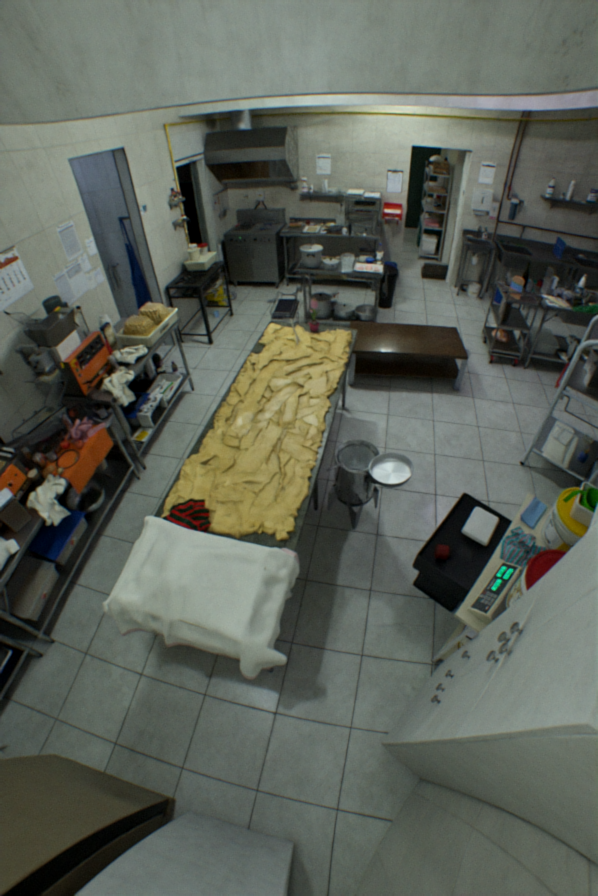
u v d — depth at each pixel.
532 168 4.186
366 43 1.203
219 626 1.469
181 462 3.351
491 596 1.582
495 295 5.347
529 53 1.147
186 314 4.880
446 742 0.839
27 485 2.177
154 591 1.520
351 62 1.251
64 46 1.382
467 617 1.592
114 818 1.137
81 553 2.512
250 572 1.645
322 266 4.140
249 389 2.653
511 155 4.119
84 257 2.874
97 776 1.535
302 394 2.587
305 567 2.646
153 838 1.168
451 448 3.366
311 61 1.270
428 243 6.397
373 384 4.019
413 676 2.104
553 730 0.424
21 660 1.977
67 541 2.432
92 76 1.427
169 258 4.207
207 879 1.011
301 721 1.955
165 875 0.977
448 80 1.233
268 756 1.821
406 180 4.737
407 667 2.145
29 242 2.289
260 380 2.724
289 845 1.446
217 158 4.336
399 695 2.032
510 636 0.979
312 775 1.747
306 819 1.599
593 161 3.961
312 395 2.555
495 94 1.243
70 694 2.012
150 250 3.802
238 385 2.664
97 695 2.021
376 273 3.975
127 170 3.123
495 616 1.476
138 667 2.161
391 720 1.935
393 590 2.502
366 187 4.935
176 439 3.551
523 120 3.839
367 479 2.426
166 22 1.266
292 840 1.541
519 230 4.844
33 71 1.462
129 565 1.667
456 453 3.323
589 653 0.459
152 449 3.473
